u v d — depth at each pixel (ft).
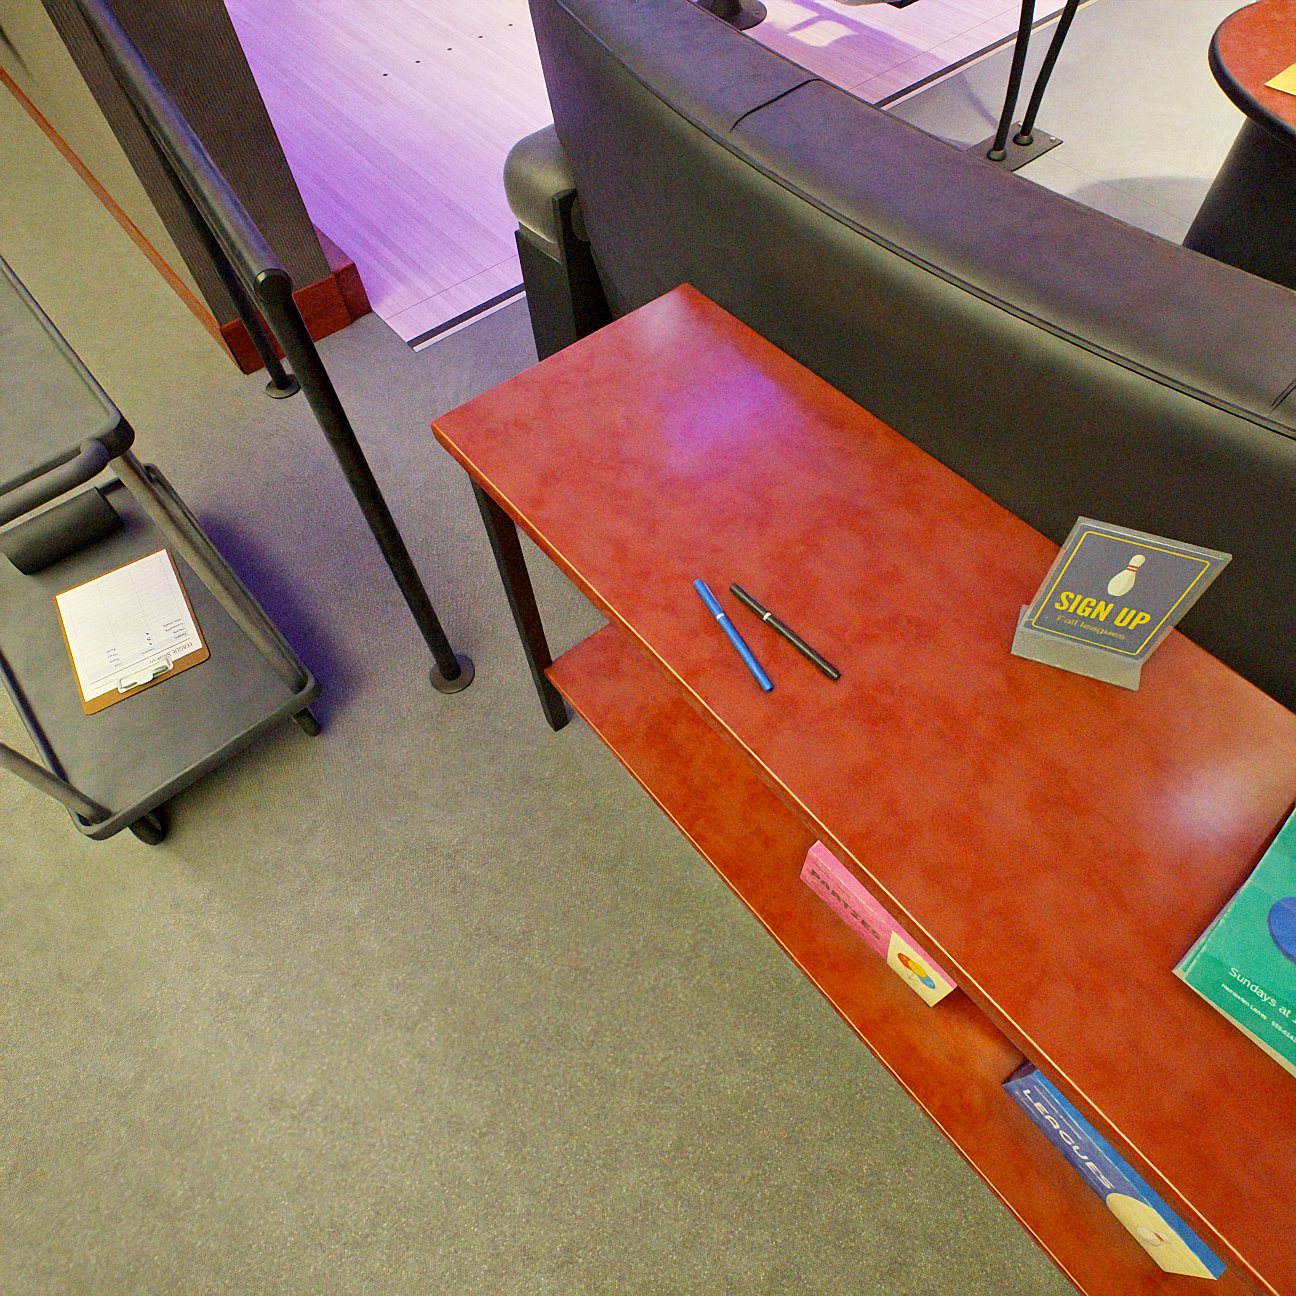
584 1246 3.965
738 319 3.594
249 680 5.174
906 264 3.015
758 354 3.467
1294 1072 2.007
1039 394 2.875
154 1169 4.217
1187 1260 3.014
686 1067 4.342
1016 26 10.005
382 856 5.014
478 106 9.623
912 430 3.422
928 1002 3.751
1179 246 2.944
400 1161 4.183
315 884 4.944
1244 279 2.765
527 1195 4.083
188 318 7.839
